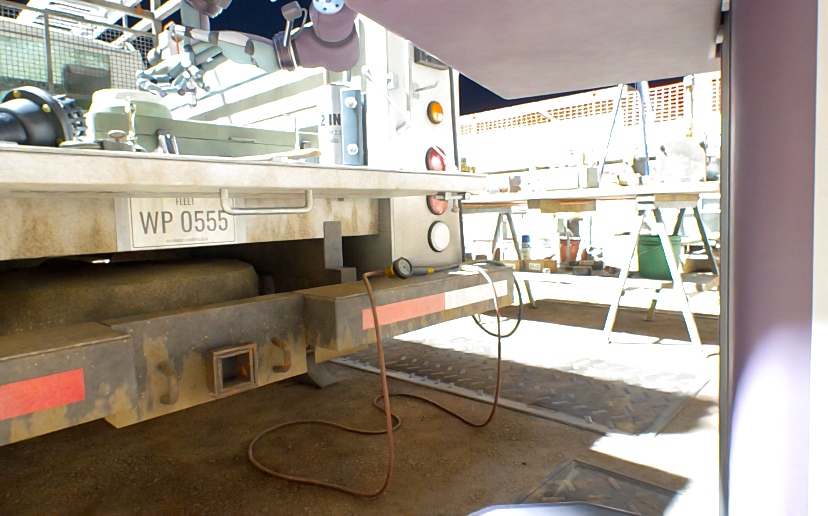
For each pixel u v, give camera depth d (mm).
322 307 1247
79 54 3078
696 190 2485
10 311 1158
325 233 1519
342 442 1728
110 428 1908
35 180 647
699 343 2577
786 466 388
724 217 504
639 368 2415
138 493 1443
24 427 776
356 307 1257
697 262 4949
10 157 628
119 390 871
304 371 1300
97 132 1133
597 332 3163
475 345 2920
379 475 1501
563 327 3326
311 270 1568
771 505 396
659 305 3949
